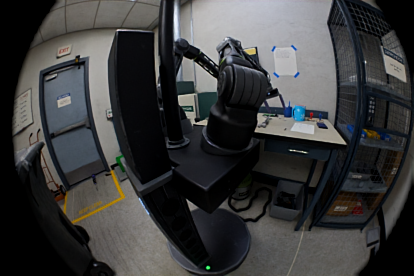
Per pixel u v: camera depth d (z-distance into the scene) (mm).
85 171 1374
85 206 827
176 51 550
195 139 443
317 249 433
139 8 1124
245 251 509
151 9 1272
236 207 1147
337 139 466
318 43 691
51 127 763
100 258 300
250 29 1025
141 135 225
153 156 251
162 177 261
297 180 1175
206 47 1406
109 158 1766
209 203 214
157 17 1572
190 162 296
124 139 206
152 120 242
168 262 545
